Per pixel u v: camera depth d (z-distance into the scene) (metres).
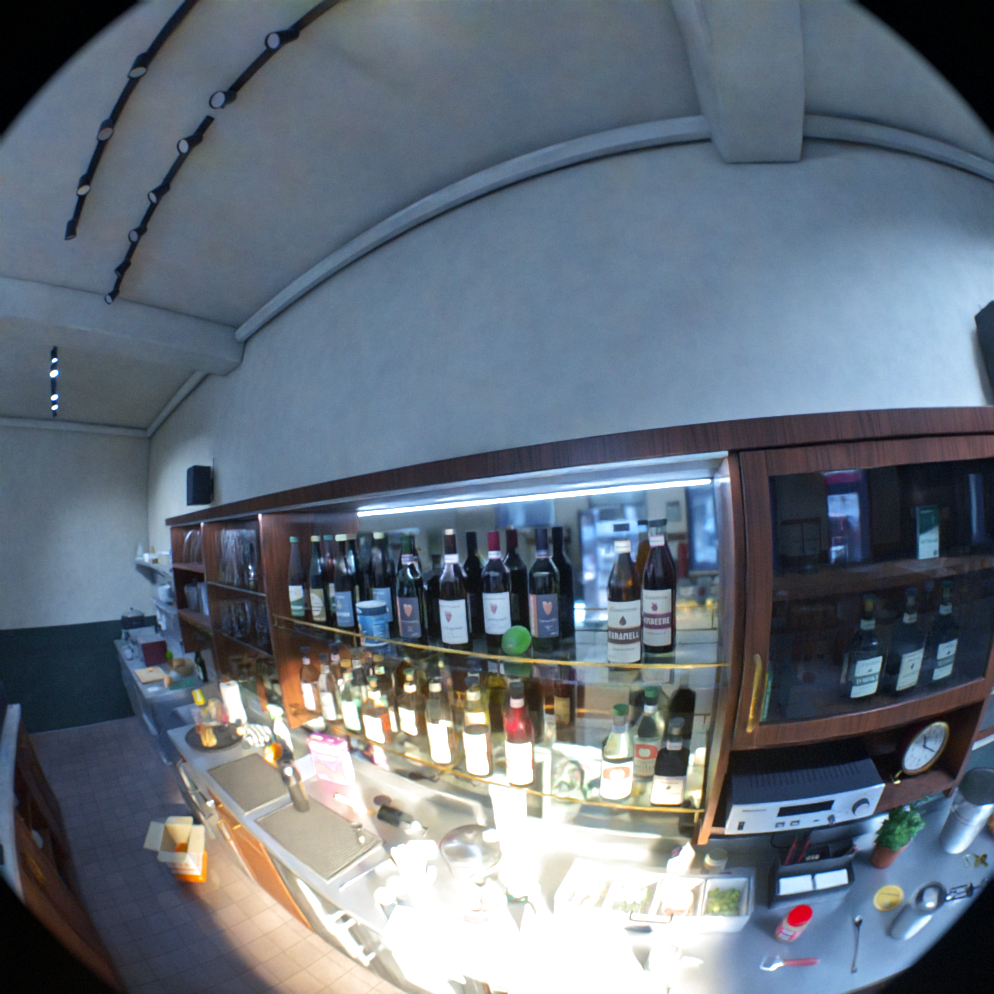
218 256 1.200
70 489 2.270
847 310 0.626
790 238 0.679
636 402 0.918
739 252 0.760
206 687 2.073
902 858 0.269
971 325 0.385
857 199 0.530
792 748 0.622
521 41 0.491
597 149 0.871
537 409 1.043
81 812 0.872
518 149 0.957
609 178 0.919
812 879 0.419
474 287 1.145
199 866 1.004
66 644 1.997
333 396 1.448
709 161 0.757
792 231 0.672
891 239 0.499
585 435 0.981
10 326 0.575
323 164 0.897
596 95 0.688
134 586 2.915
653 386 0.897
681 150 0.794
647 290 0.892
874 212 0.508
